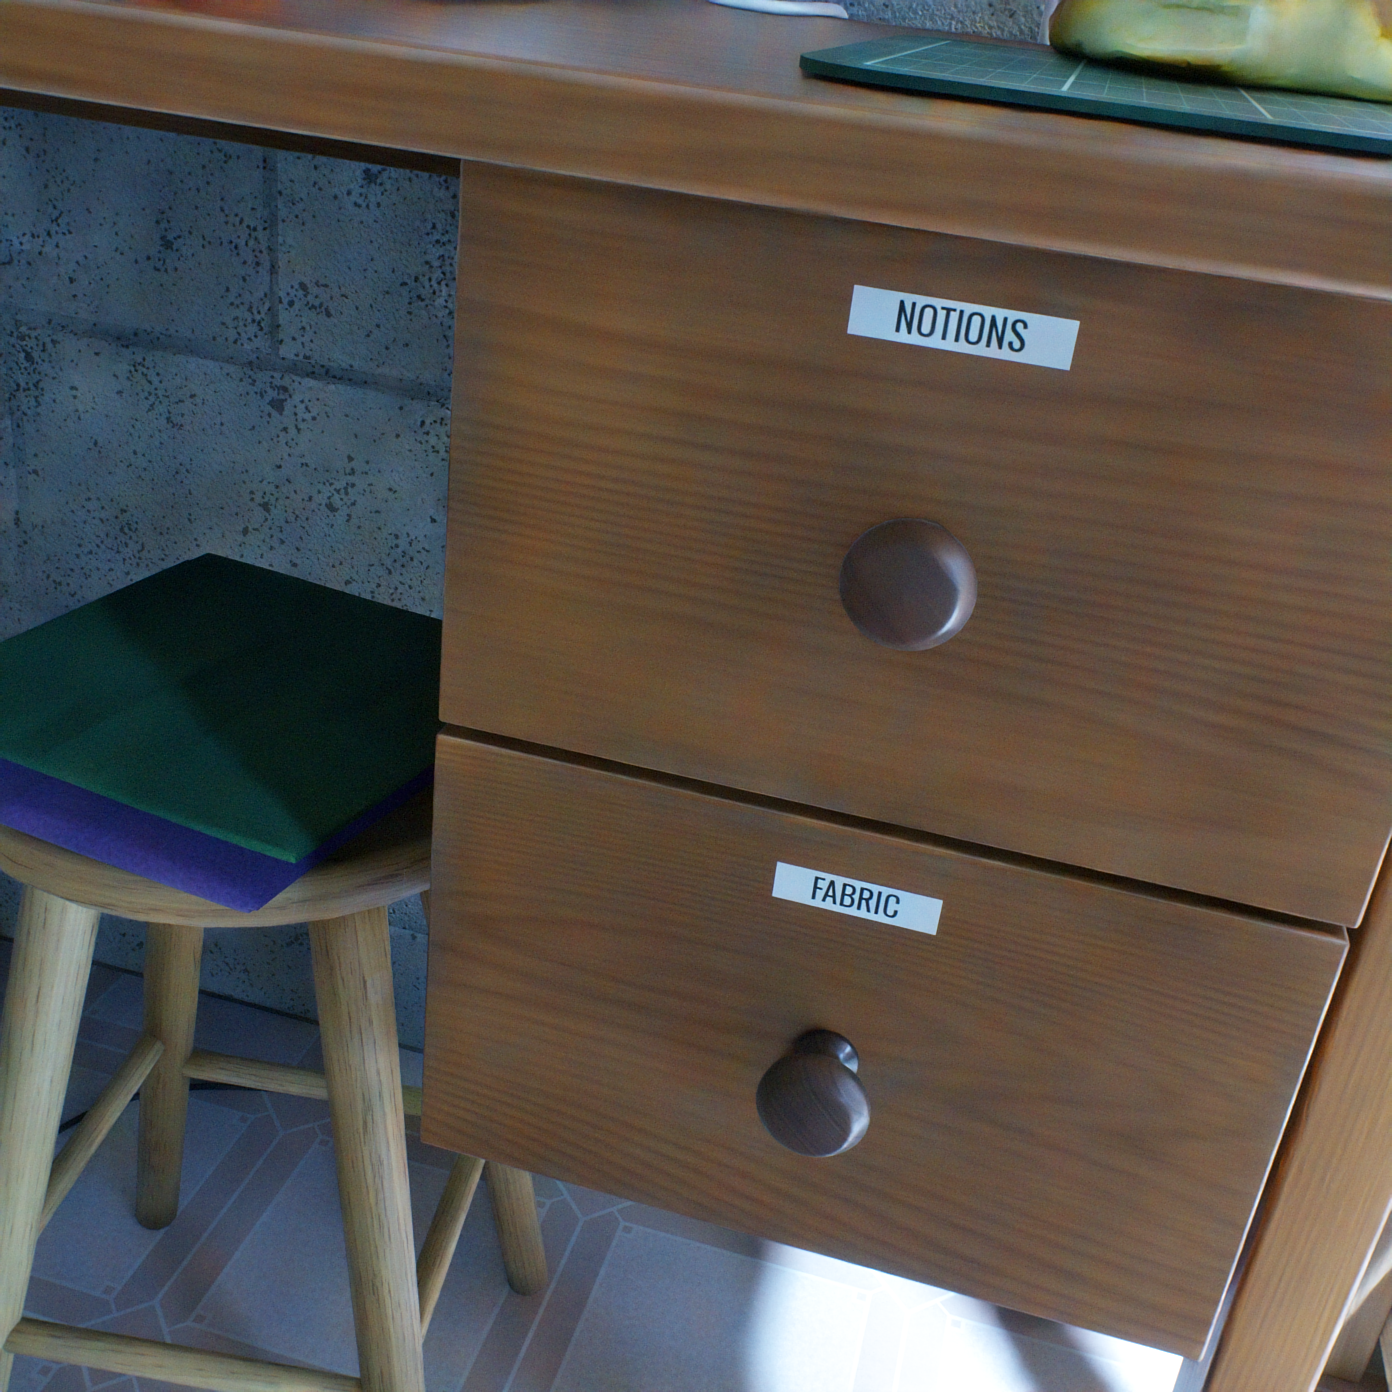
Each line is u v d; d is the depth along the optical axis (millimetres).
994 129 325
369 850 590
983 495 391
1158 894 427
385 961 644
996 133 325
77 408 1012
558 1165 521
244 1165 1038
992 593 401
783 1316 973
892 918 448
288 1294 947
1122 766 411
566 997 491
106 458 1022
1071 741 412
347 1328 929
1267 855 411
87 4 365
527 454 419
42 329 995
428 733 637
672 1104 498
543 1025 498
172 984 844
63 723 610
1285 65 483
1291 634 385
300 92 359
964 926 443
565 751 463
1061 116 362
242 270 942
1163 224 323
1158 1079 447
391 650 702
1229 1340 491
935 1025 459
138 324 975
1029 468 386
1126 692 403
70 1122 1051
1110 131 339
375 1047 647
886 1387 933
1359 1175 454
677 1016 483
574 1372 918
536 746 464
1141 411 373
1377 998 430
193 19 360
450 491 430
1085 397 375
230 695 647
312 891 577
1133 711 404
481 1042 508
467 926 490
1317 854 407
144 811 574
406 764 613
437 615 1004
